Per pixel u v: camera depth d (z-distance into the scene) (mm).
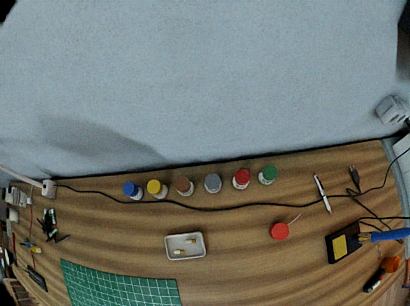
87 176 407
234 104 241
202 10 107
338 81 204
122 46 120
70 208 330
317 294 252
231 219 354
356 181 380
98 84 151
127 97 186
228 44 147
